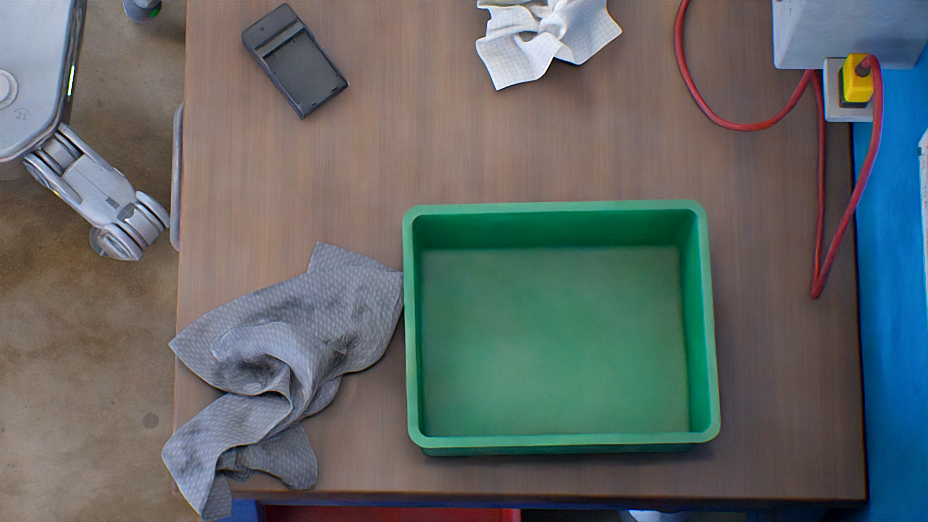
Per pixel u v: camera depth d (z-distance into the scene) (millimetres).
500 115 2502
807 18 2116
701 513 3022
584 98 2506
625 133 2495
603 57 2517
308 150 2494
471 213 2381
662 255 2456
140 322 3327
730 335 2438
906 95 2253
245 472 2390
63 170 3146
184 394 2428
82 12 3216
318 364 2384
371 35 2527
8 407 3297
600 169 2485
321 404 2405
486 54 2516
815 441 2408
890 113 2321
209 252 2466
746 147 2490
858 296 2462
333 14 2533
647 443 2319
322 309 2435
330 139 2497
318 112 2505
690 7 2531
